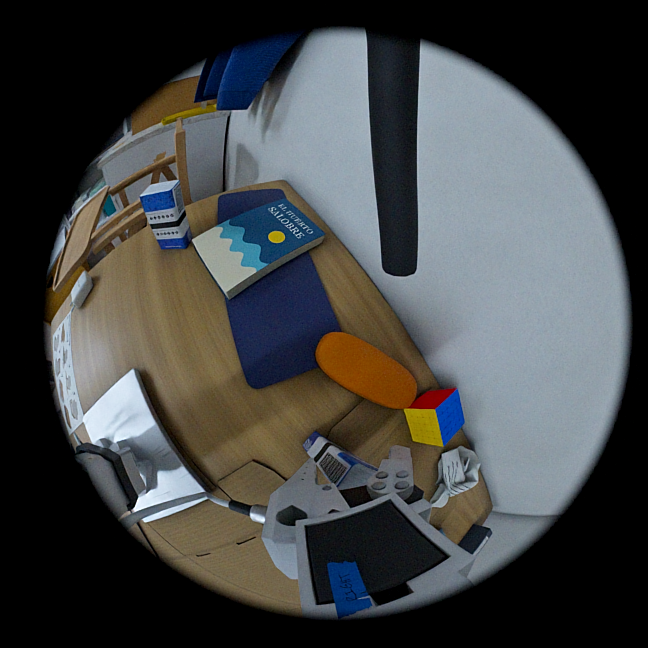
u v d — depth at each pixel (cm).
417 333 28.8
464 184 12.3
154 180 26.8
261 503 13.0
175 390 14.2
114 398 8.2
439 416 18.9
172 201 11.6
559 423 9.5
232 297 20.0
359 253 29.8
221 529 8.7
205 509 9.4
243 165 41.9
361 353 20.5
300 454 17.6
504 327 16.3
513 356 16.2
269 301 22.0
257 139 29.7
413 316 27.8
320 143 20.9
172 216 13.4
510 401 18.0
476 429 25.7
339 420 20.8
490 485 25.6
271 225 23.1
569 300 7.6
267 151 30.4
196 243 17.8
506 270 13.5
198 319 18.0
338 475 9.5
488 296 16.8
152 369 13.4
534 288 11.3
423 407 21.1
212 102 21.8
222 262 18.7
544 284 10.1
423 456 22.8
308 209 30.7
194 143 31.0
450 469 20.7
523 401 15.9
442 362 27.1
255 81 9.0
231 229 20.5
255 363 19.0
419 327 27.9
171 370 14.7
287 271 24.3
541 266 9.7
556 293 9.0
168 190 10.0
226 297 19.7
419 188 16.4
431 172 14.1
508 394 18.2
